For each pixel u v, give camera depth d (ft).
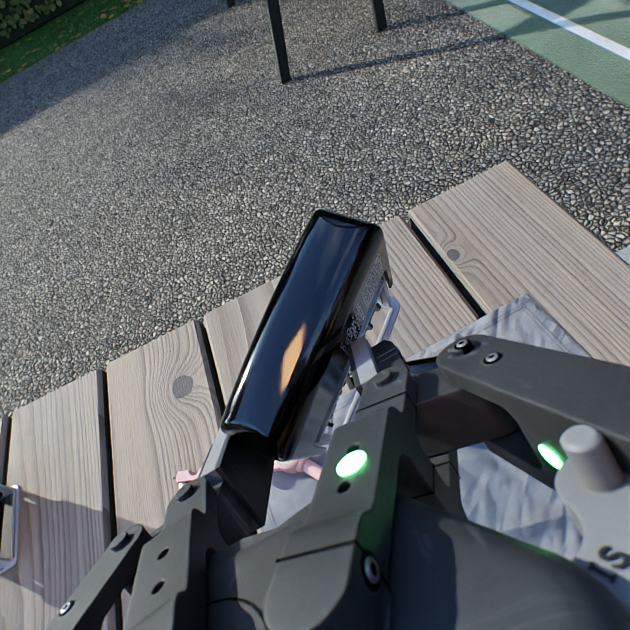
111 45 10.681
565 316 1.128
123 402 1.450
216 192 6.155
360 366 0.403
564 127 4.738
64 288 6.123
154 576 0.255
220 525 0.364
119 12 11.822
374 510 0.199
